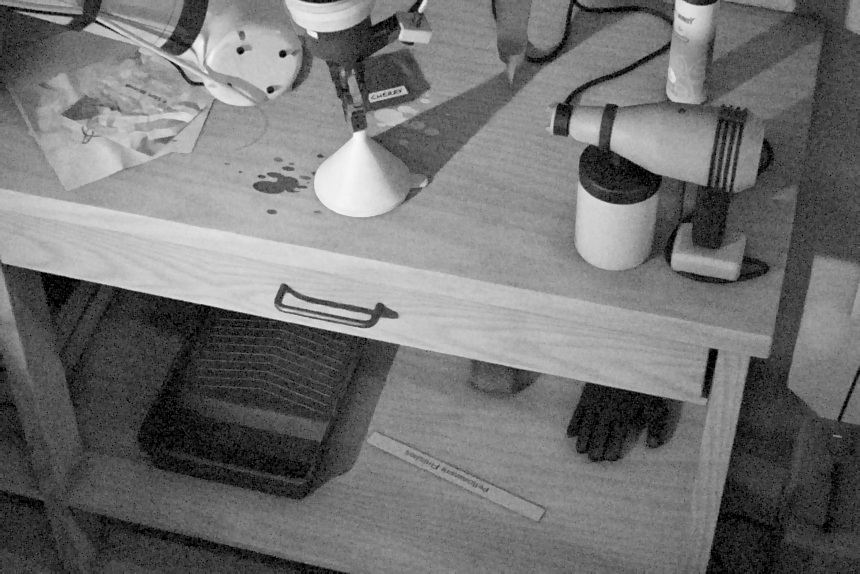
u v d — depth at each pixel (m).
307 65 2.224
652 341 1.986
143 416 2.705
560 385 2.750
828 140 2.447
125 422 2.697
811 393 2.833
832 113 2.410
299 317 2.121
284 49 1.634
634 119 1.847
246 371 2.721
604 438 2.639
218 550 2.795
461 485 2.610
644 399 2.692
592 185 1.892
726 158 1.813
